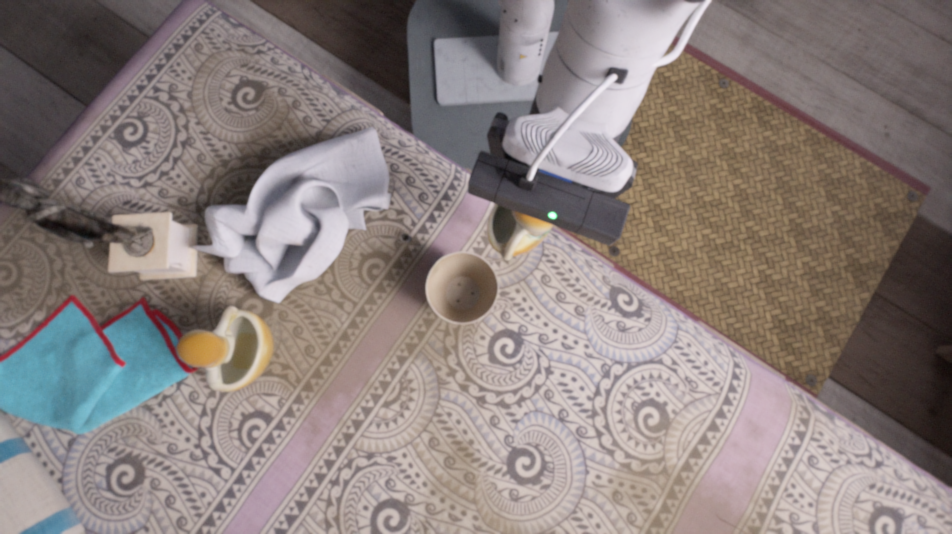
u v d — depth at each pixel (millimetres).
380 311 752
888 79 1411
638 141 1371
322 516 698
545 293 757
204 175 790
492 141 449
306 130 806
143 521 697
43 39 1429
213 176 791
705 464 713
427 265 765
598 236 394
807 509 704
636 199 1341
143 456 711
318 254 696
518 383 733
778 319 1282
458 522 700
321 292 755
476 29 1101
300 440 717
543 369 739
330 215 713
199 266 762
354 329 747
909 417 1241
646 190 1345
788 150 1367
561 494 706
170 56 828
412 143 823
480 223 780
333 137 803
